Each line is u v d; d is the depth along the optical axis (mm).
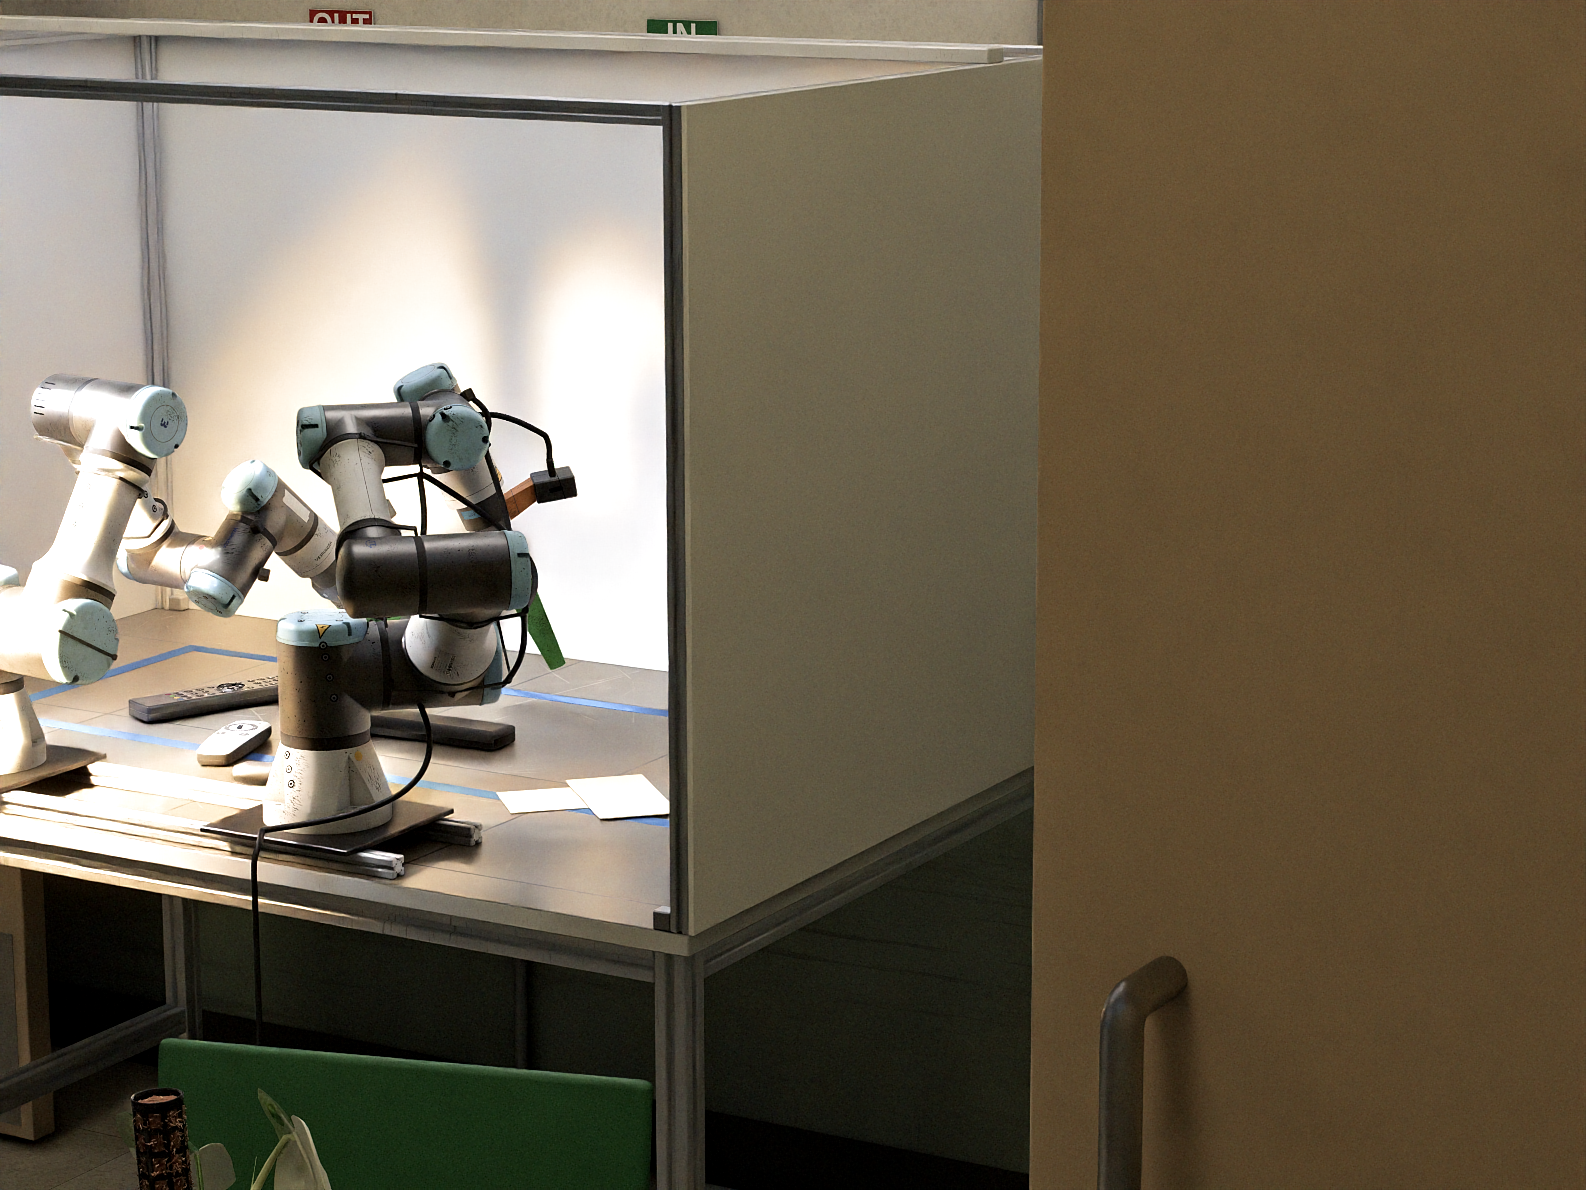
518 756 3993
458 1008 4943
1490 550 1653
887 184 3526
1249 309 1691
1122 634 1755
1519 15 1601
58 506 4562
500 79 4354
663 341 4306
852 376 3504
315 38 4112
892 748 3656
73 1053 4638
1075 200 1726
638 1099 2727
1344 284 1665
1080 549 1758
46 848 3747
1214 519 1719
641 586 4385
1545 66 1599
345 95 3373
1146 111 1699
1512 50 1605
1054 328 1744
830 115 3415
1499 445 1641
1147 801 1764
